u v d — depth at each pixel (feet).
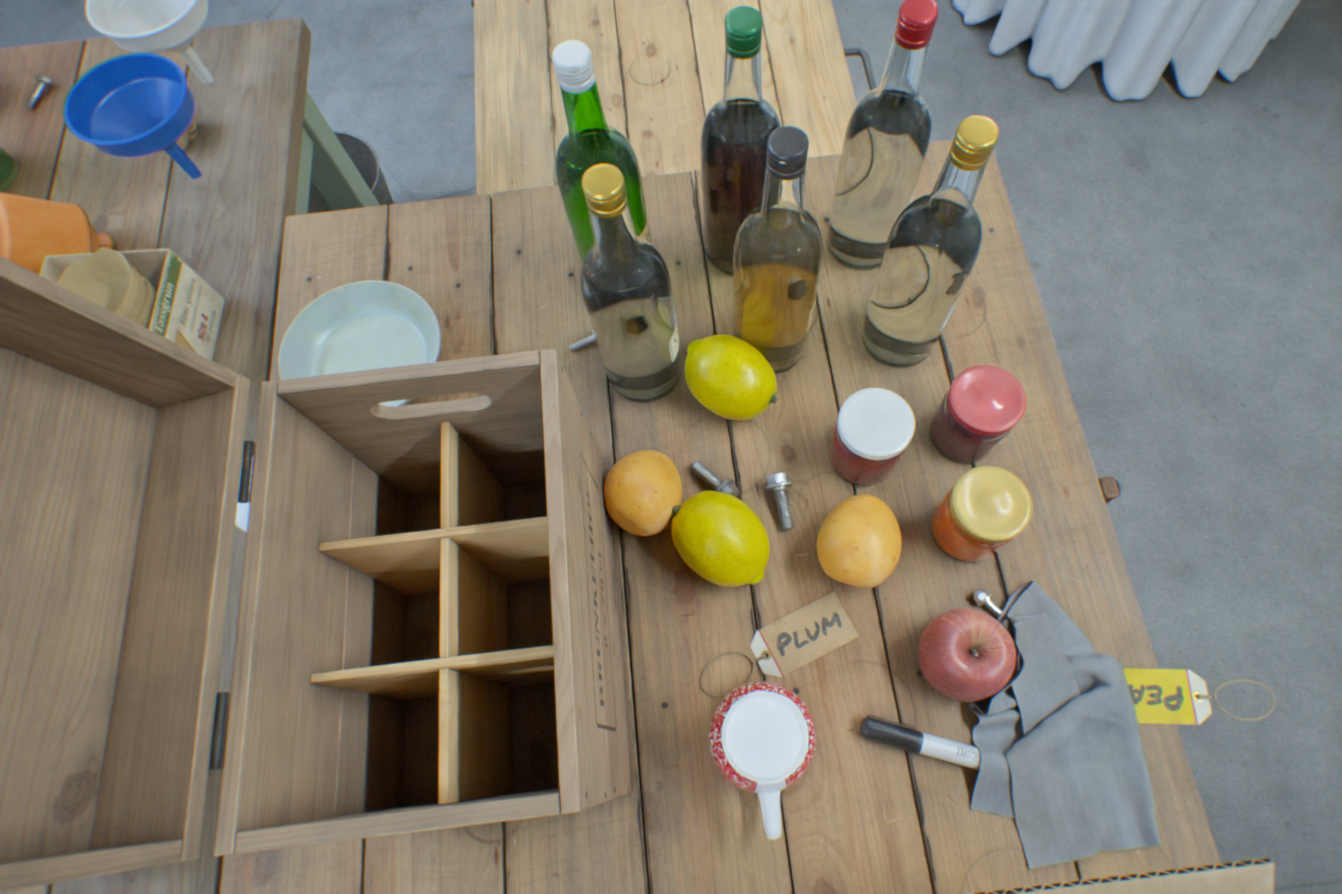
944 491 2.439
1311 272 5.916
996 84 6.695
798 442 2.516
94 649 1.503
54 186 3.267
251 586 1.578
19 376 1.479
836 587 2.341
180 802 1.394
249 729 1.493
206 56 3.510
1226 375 5.630
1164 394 5.593
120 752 1.467
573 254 2.810
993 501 2.139
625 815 2.133
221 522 1.582
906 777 2.144
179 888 2.288
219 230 3.155
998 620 2.266
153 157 3.306
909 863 2.067
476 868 2.098
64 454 1.528
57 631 1.447
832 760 2.166
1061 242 6.091
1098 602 2.298
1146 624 5.013
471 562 2.008
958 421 2.256
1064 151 6.410
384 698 2.102
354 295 2.663
